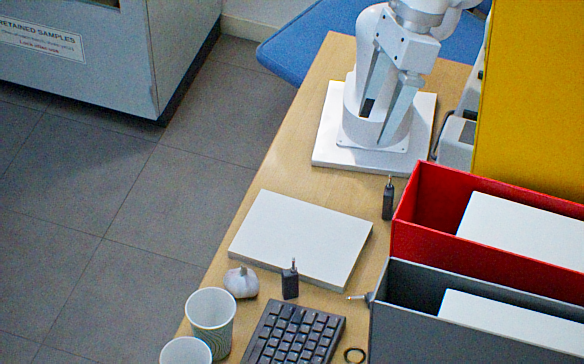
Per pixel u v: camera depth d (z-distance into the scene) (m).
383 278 1.130
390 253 1.198
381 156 2.446
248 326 2.227
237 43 3.738
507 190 1.191
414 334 1.121
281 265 2.283
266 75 3.656
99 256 3.260
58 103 3.595
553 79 1.442
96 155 3.473
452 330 1.100
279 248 2.306
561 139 1.503
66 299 3.177
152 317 3.143
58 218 3.338
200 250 3.270
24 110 3.579
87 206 3.362
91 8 3.199
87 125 3.542
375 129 2.413
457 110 2.323
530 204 1.193
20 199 3.379
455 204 1.230
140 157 3.467
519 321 1.107
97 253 3.266
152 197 3.380
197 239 3.292
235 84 3.634
